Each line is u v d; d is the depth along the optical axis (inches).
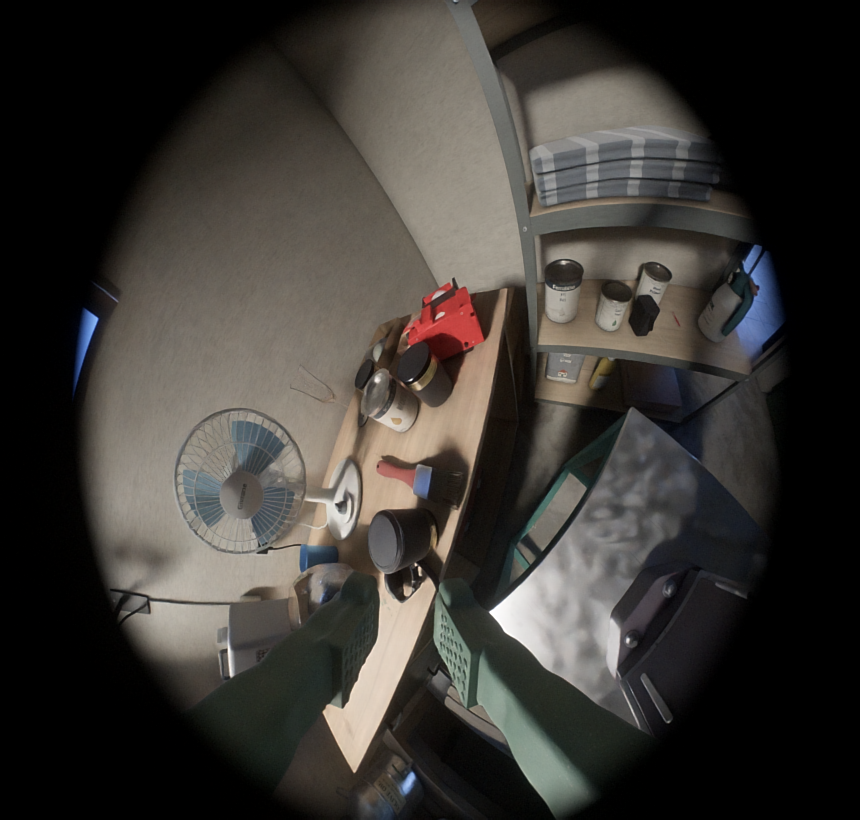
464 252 27.48
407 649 6.98
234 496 5.97
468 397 11.76
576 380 29.79
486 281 31.36
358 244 19.49
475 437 10.39
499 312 12.86
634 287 13.93
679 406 12.99
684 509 3.66
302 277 14.64
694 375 13.40
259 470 7.66
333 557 13.03
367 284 22.41
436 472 10.36
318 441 19.78
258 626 5.90
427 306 11.61
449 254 28.99
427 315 11.19
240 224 7.12
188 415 6.67
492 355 11.80
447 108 8.26
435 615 2.16
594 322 17.49
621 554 5.83
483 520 33.35
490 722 7.87
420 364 9.91
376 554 6.86
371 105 8.03
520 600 8.51
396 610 8.57
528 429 38.24
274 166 7.06
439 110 8.60
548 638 6.24
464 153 12.92
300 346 16.32
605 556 6.47
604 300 13.79
